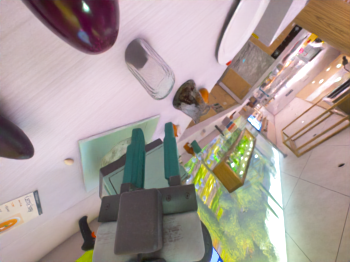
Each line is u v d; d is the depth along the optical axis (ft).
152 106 1.462
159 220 0.307
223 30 1.447
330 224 4.653
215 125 7.094
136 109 1.294
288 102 27.274
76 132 0.971
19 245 1.446
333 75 16.101
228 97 10.640
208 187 5.150
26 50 0.528
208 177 5.508
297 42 8.277
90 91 0.834
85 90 0.807
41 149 0.864
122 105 1.120
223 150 7.593
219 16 1.238
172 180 0.427
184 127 2.999
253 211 5.636
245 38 1.876
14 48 0.503
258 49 9.466
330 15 4.835
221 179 5.649
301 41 8.714
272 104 29.032
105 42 0.406
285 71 26.459
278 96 28.062
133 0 0.671
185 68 1.420
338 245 4.053
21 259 1.699
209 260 1.212
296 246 5.001
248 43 9.751
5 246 1.289
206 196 4.815
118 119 1.205
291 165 9.372
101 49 0.419
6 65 0.518
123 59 0.847
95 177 1.550
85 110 0.901
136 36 0.807
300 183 7.331
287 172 9.115
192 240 0.315
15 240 1.339
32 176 0.956
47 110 0.732
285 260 4.858
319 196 5.810
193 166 5.454
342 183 5.427
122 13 0.675
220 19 1.279
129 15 0.703
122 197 0.325
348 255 3.719
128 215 0.302
